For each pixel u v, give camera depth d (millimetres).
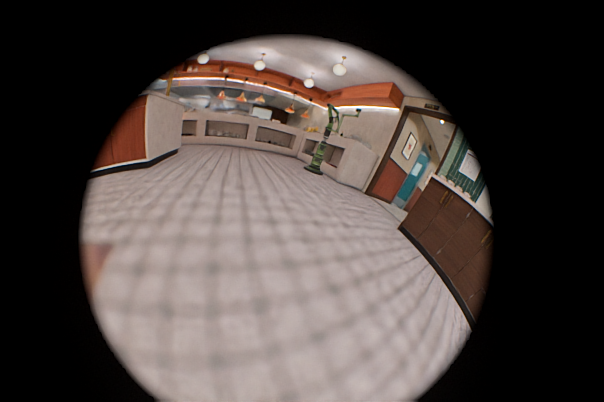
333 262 643
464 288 609
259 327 342
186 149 1945
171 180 841
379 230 1194
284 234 701
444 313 532
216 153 1919
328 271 588
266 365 264
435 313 520
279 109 5615
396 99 1189
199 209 661
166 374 151
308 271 558
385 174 2361
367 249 836
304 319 396
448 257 839
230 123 2769
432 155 2200
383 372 267
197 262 434
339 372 273
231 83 2261
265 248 589
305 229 792
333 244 759
